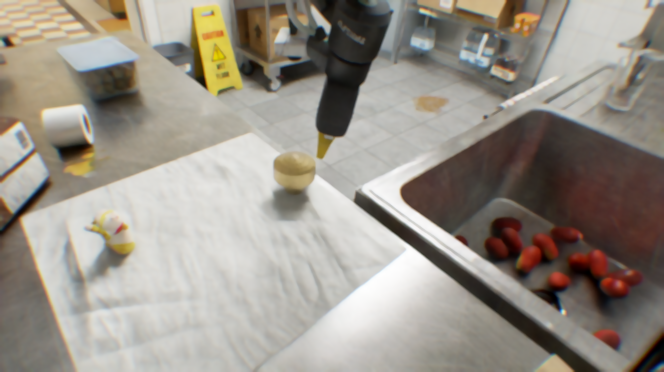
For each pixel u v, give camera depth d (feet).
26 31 12.278
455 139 2.435
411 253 1.634
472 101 9.937
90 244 1.552
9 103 2.461
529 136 3.061
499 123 2.668
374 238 1.686
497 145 2.776
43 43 3.381
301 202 1.848
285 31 1.341
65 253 1.505
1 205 1.564
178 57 8.448
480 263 1.614
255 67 10.819
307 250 1.605
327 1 1.212
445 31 11.580
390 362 1.243
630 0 7.900
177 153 2.119
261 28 8.971
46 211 1.685
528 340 1.335
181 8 8.769
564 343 1.340
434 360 1.257
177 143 2.199
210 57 8.820
